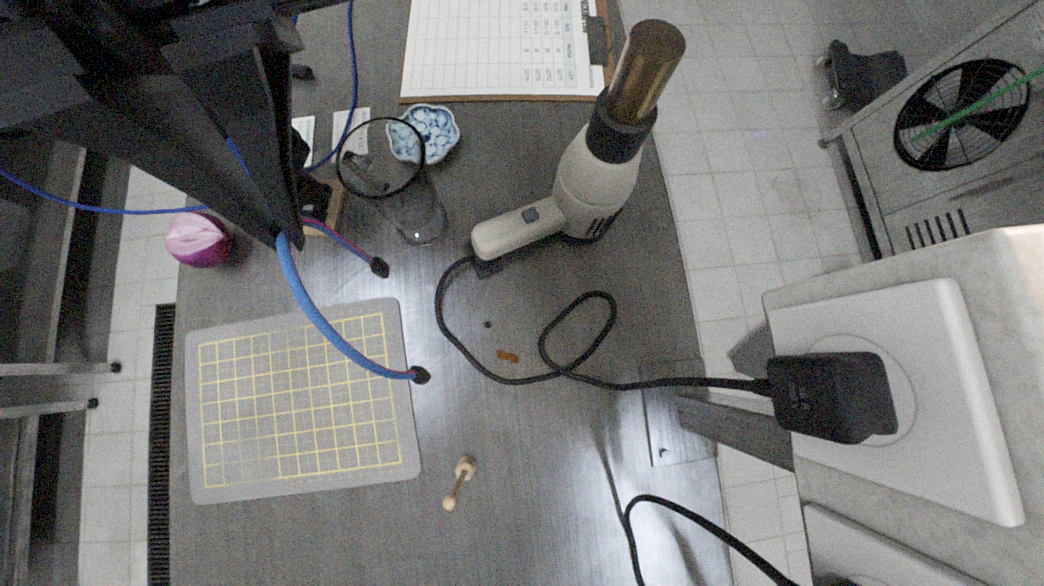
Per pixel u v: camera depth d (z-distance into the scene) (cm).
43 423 112.4
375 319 38.9
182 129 10.3
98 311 120.3
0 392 114.4
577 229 36.8
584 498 35.7
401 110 44.3
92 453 110.6
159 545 105.2
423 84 44.6
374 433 36.7
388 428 36.8
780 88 137.9
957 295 9.5
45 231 103.2
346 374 37.8
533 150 43.1
